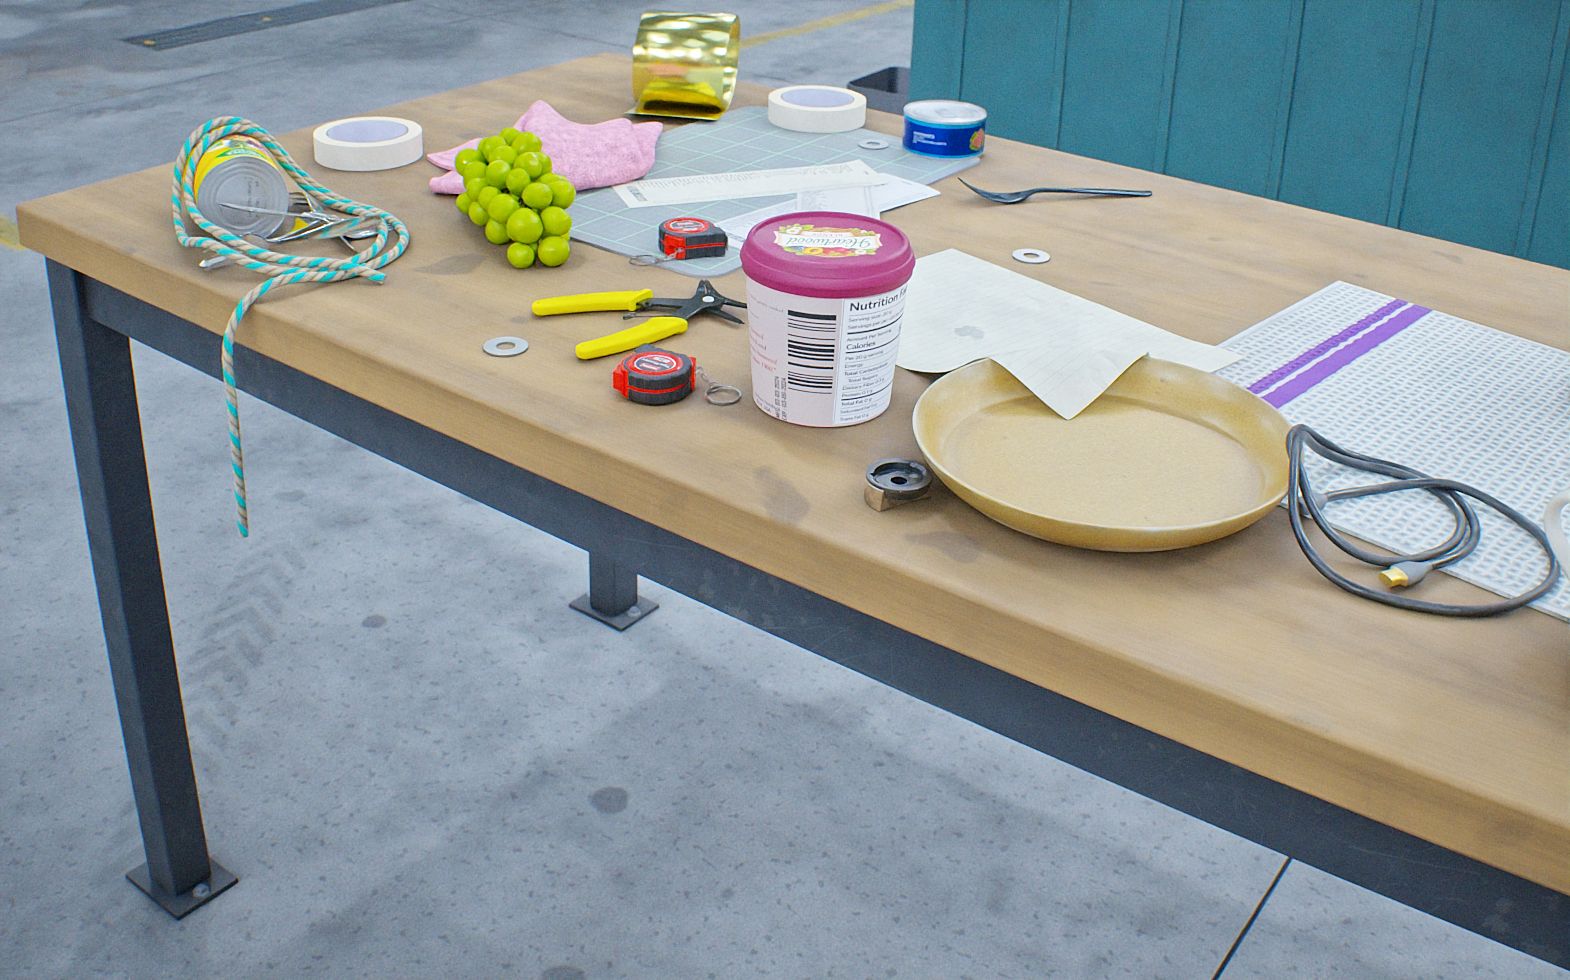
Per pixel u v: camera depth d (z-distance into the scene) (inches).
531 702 78.46
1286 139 114.70
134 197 54.55
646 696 79.43
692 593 39.56
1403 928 65.43
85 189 55.18
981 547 34.92
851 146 63.46
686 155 61.36
